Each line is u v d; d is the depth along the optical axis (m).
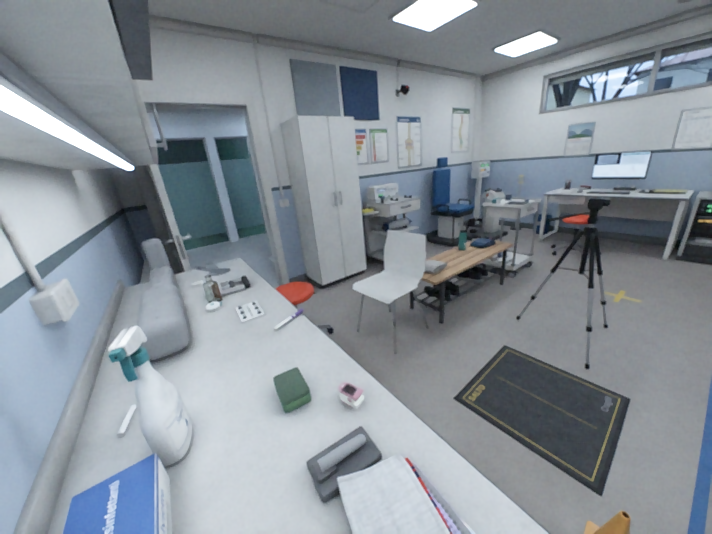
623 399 1.472
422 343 2.109
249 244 5.628
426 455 0.467
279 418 0.566
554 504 1.072
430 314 2.488
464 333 2.177
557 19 2.810
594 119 3.720
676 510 1.007
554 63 3.888
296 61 2.818
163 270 1.293
